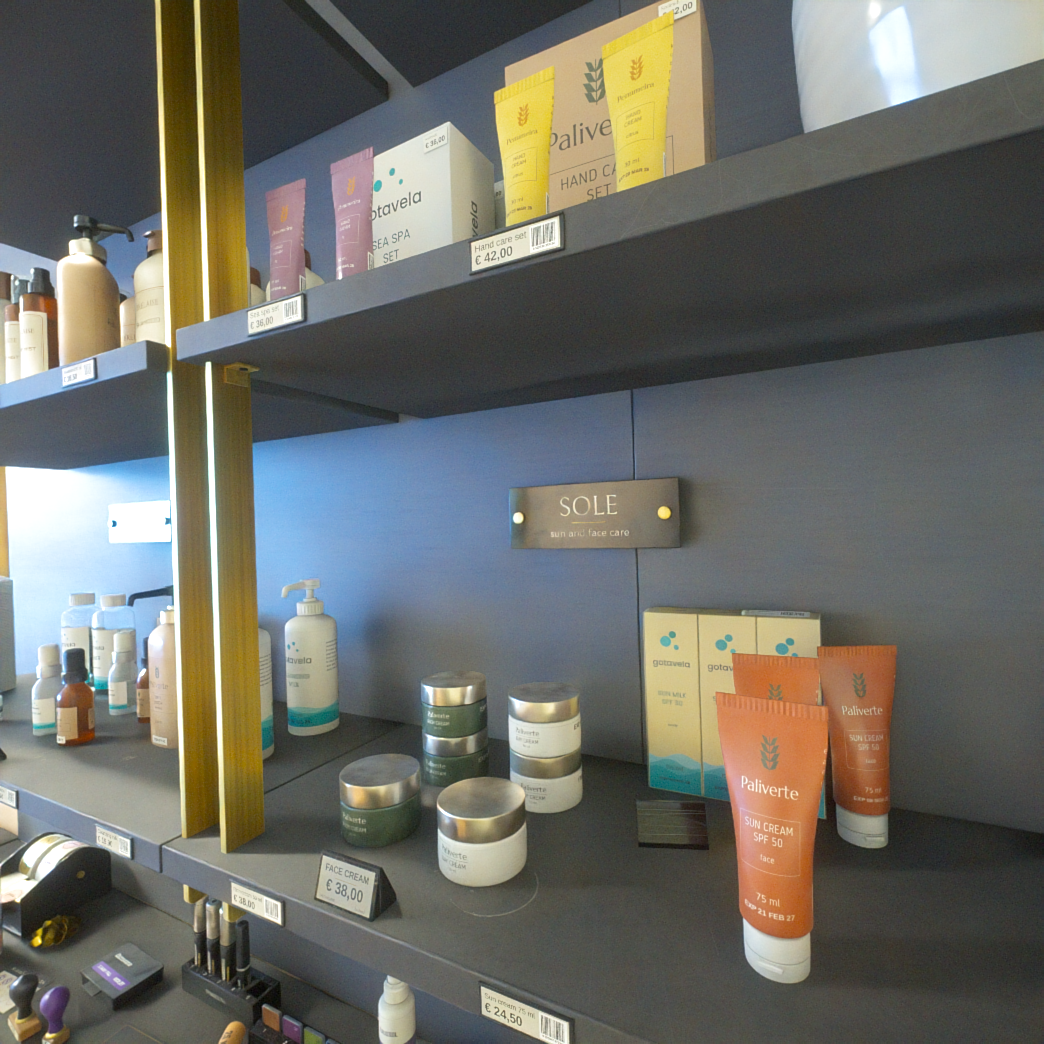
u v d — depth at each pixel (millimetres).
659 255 265
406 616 666
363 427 690
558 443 571
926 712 432
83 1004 732
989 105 189
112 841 448
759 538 485
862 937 307
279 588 767
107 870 957
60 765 574
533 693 473
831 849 389
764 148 222
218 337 380
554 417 573
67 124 688
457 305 317
